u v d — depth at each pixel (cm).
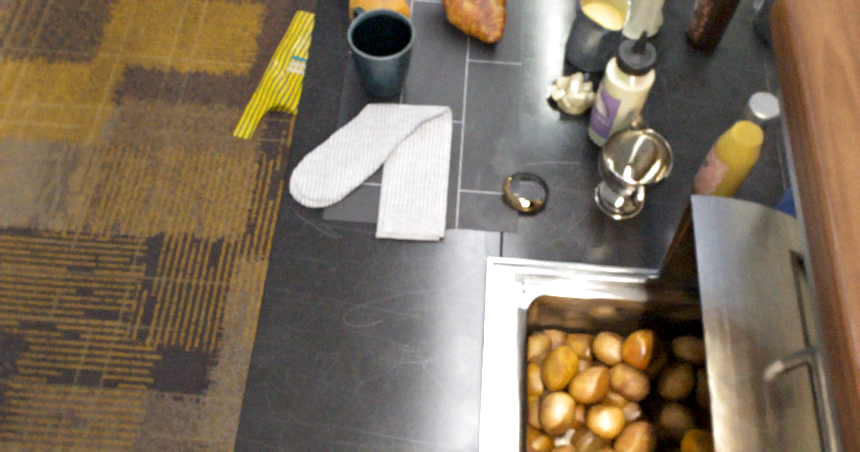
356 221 100.7
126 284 195.3
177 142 215.3
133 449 176.4
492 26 111.4
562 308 98.4
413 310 95.1
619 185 93.7
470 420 88.9
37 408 180.5
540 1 118.8
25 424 178.8
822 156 48.5
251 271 197.3
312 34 115.3
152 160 212.5
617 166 100.2
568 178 104.1
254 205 206.3
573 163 105.3
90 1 239.0
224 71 227.0
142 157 212.9
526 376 101.0
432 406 89.6
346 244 99.2
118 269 197.2
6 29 233.5
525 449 96.2
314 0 240.3
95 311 191.8
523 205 100.2
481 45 114.6
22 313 191.4
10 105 220.5
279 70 227.0
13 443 176.7
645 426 92.3
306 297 95.7
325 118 108.2
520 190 103.2
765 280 75.6
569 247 99.3
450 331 93.9
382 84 106.3
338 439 87.7
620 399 97.2
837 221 46.4
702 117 109.1
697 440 88.3
